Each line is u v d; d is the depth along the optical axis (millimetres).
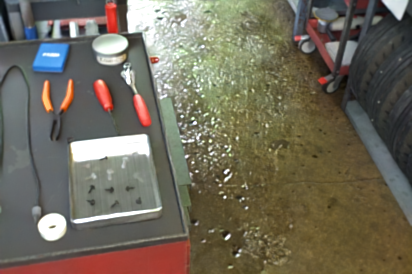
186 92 2651
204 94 2646
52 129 1192
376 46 2164
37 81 1324
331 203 2185
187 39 2980
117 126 1222
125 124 1227
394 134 2024
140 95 1303
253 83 2724
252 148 2392
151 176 1112
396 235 2084
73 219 1021
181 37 2992
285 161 2343
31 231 1008
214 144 2399
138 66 1385
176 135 1311
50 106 1241
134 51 1431
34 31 1569
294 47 2968
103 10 1681
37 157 1143
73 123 1222
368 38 2213
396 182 2233
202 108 2572
